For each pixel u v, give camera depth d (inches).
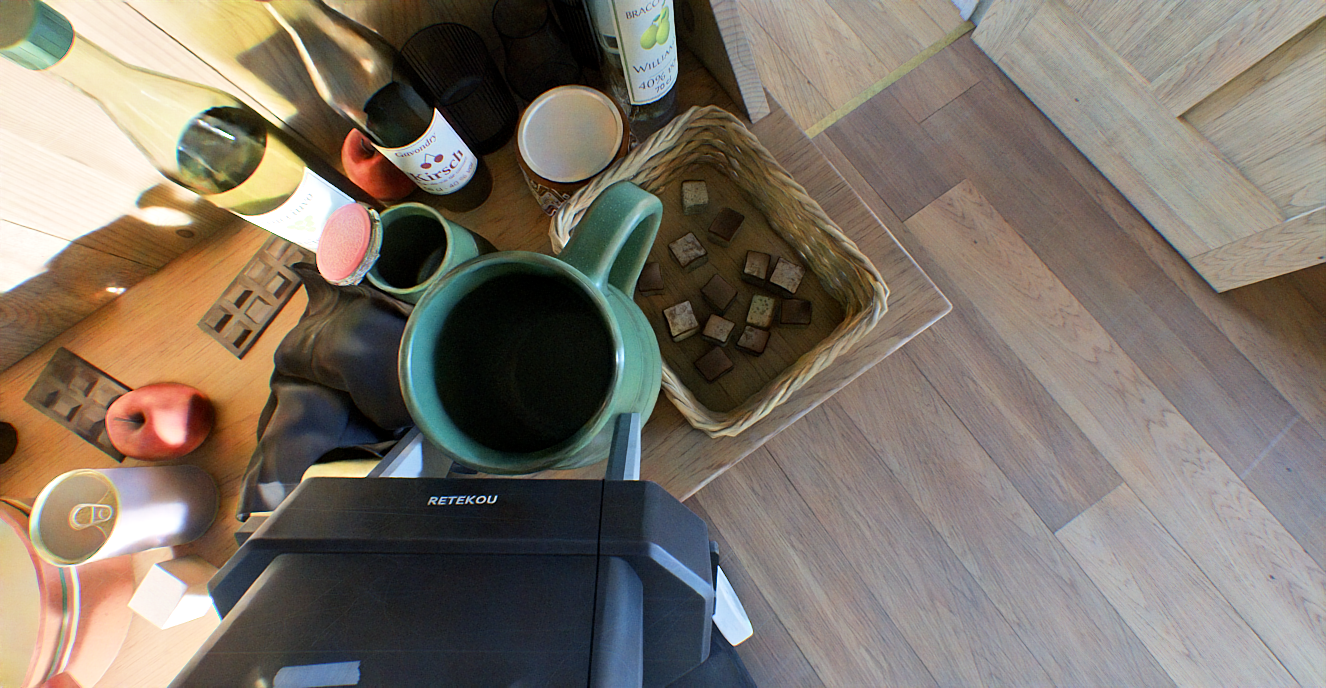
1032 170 55.62
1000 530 49.90
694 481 19.29
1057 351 52.33
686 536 5.37
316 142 21.68
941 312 19.73
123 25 15.05
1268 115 40.81
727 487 52.29
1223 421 50.19
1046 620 48.34
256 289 21.63
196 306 21.85
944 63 58.33
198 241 22.29
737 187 20.76
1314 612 47.01
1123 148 51.25
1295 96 38.83
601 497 5.36
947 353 53.00
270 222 16.54
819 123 58.09
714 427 16.49
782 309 18.93
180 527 19.01
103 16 14.64
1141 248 53.48
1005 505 50.24
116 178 18.32
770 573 50.67
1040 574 49.03
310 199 16.70
